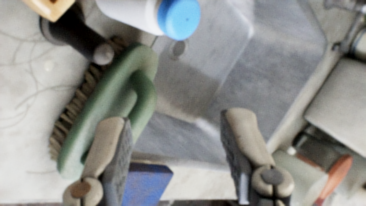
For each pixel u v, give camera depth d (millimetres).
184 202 2643
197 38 745
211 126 888
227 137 115
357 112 779
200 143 745
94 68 348
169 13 252
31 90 322
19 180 366
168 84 757
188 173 614
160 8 258
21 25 286
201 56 786
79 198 89
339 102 811
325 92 839
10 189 364
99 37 256
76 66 342
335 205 1196
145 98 316
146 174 464
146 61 340
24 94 320
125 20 302
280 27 753
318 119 833
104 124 120
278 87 804
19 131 336
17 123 330
